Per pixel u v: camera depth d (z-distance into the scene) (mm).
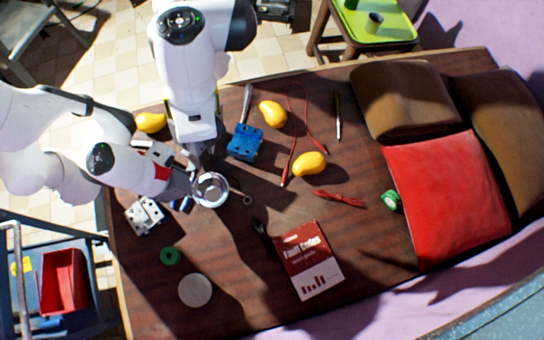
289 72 1091
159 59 378
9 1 1366
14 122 370
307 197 927
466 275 644
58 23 1837
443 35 1506
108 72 1688
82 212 1380
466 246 786
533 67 1009
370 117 974
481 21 1211
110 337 1144
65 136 1526
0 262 564
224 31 441
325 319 737
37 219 759
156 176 615
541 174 848
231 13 433
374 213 915
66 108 469
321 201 923
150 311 784
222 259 850
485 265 652
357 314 685
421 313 517
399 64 1024
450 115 962
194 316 787
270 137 994
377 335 489
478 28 1244
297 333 677
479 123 972
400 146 908
